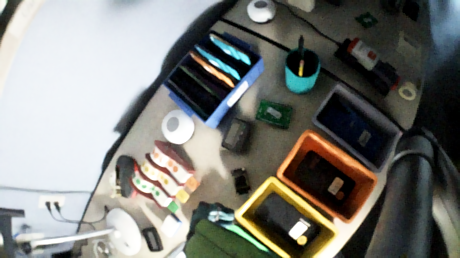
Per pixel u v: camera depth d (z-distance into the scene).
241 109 0.471
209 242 0.134
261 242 0.360
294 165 0.402
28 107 0.225
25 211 0.255
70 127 0.363
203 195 0.438
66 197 0.430
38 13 0.154
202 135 0.479
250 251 0.119
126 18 0.345
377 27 0.429
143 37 0.420
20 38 0.056
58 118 0.318
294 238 0.341
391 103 0.372
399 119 0.357
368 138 0.361
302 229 0.342
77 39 0.271
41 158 0.300
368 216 0.987
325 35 0.459
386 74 0.350
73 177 0.435
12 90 0.169
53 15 0.189
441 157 0.154
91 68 0.344
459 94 0.873
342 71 0.429
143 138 0.525
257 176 0.419
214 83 0.505
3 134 0.166
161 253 0.419
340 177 0.360
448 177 0.128
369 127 0.367
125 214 0.459
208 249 0.132
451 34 0.982
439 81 1.001
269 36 0.508
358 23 0.449
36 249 0.294
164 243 0.425
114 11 0.308
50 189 0.354
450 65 0.962
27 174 0.259
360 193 0.336
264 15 0.484
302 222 0.347
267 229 0.377
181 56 0.580
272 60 0.485
